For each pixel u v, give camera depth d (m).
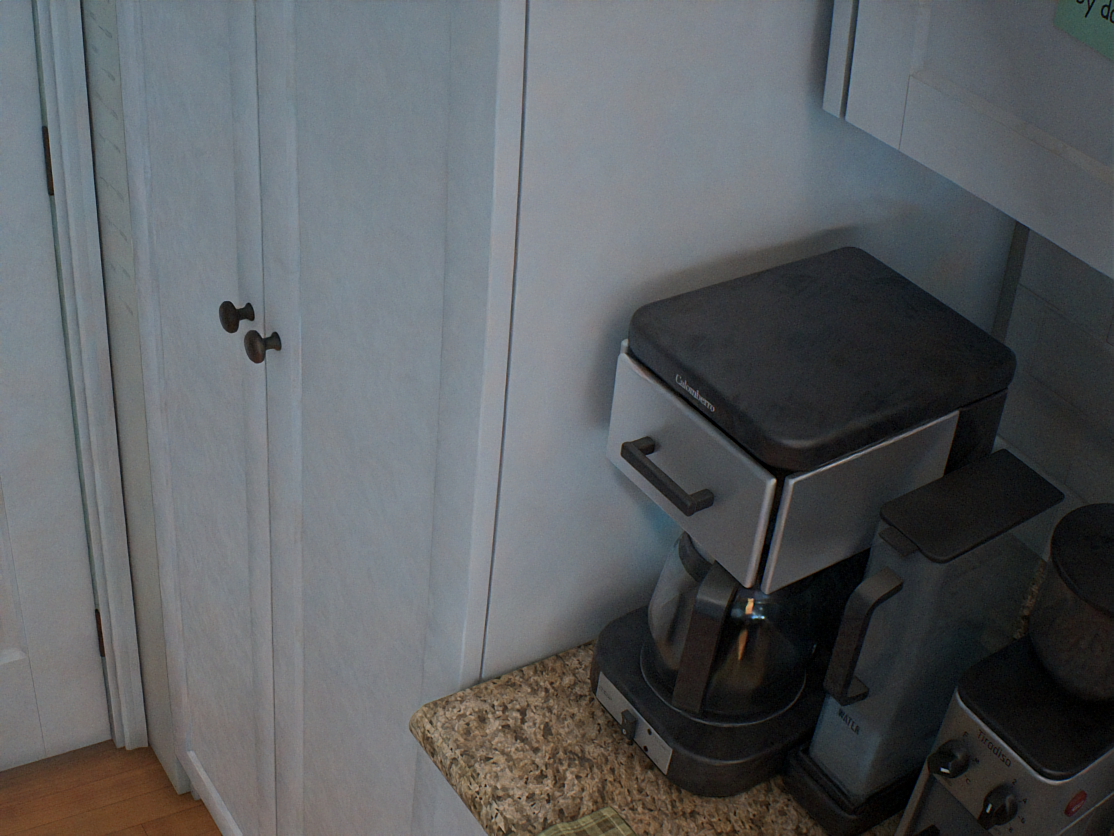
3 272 1.879
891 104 0.937
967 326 0.963
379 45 1.064
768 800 1.035
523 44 0.906
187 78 1.461
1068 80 0.784
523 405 1.049
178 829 2.189
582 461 1.103
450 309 1.046
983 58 0.850
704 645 0.973
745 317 0.986
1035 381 1.223
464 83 0.951
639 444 0.983
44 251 1.888
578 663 1.186
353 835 1.526
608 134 0.965
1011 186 0.847
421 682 1.263
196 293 1.593
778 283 1.025
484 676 1.180
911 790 0.986
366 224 1.158
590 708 1.140
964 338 0.949
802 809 1.022
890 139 0.947
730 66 0.981
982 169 0.869
